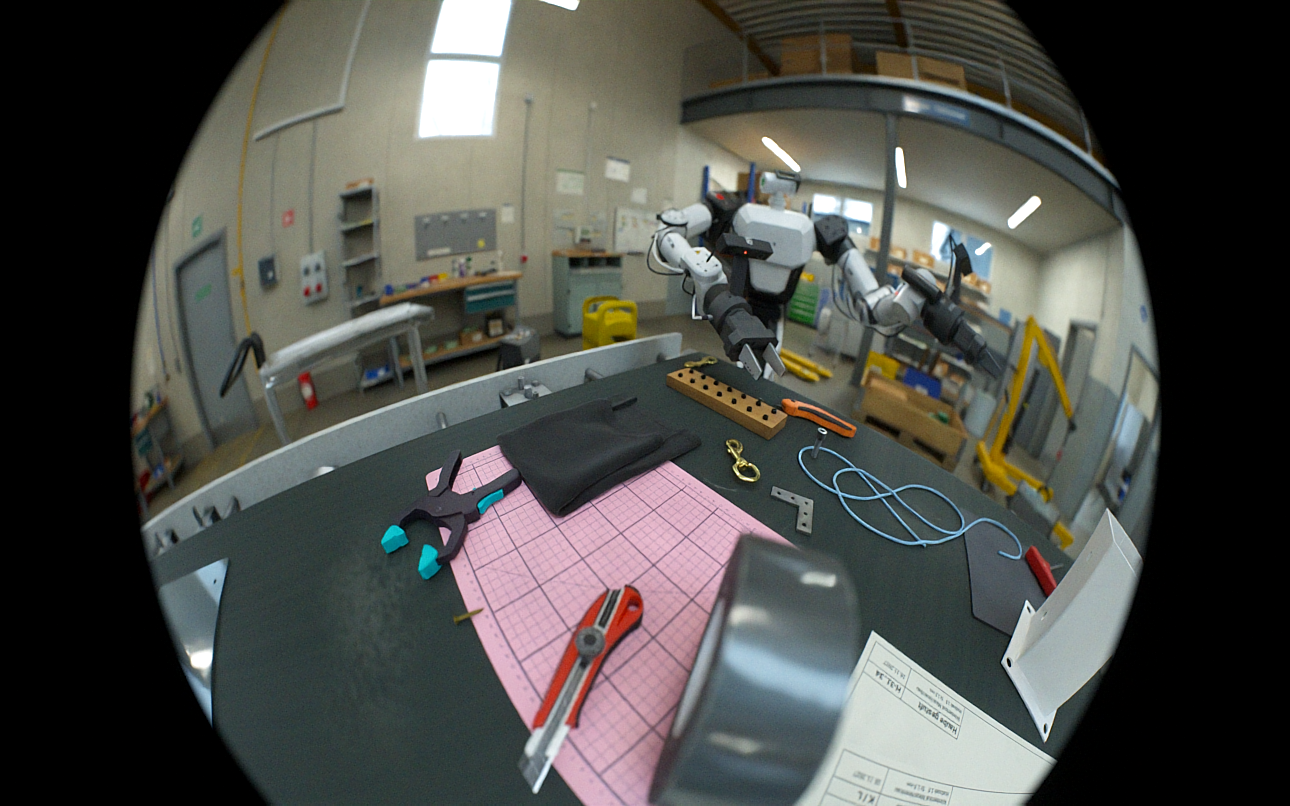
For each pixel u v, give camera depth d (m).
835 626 0.082
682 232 0.764
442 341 3.063
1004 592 0.168
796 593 0.096
